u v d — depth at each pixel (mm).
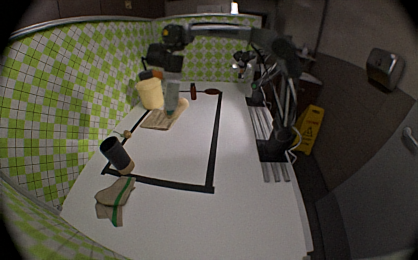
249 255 258
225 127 664
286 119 346
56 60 217
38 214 106
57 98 268
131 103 795
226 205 373
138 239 270
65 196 297
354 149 769
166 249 262
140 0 689
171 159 503
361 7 355
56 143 281
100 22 351
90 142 472
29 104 150
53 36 160
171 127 657
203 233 307
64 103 306
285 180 427
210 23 262
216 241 290
